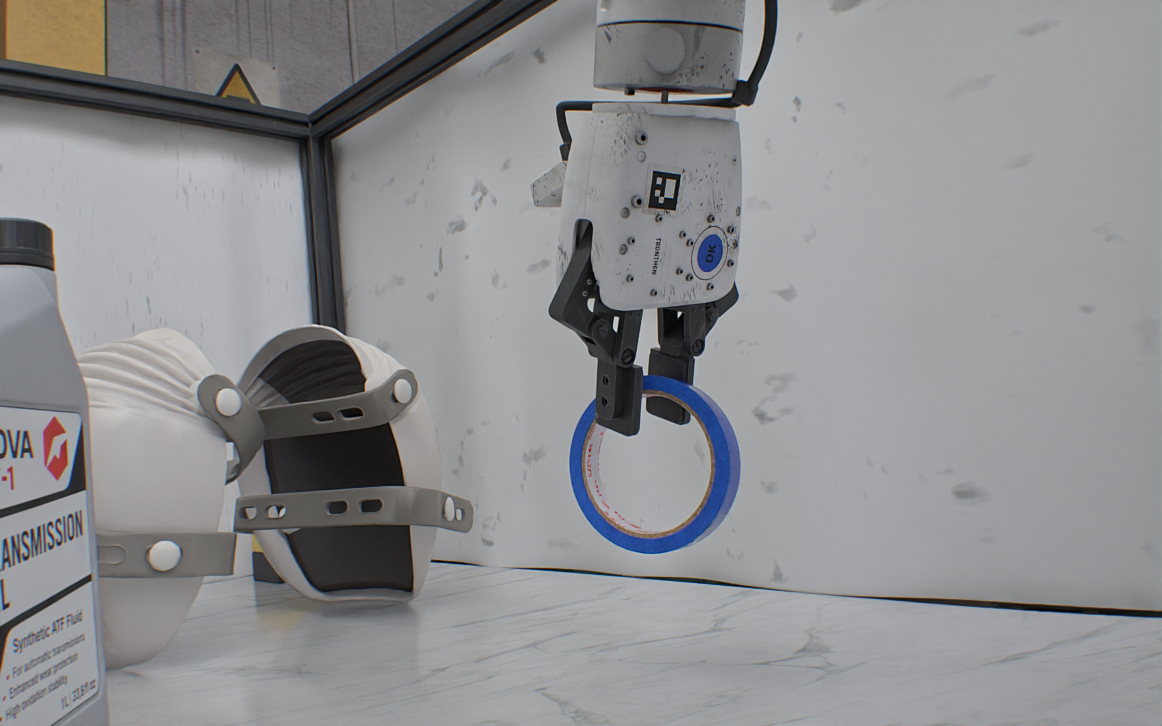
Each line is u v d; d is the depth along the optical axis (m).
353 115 1.060
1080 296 0.524
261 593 0.882
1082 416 0.525
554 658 0.521
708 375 0.714
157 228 1.015
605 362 0.470
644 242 0.437
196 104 1.028
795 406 0.649
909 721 0.368
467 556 0.952
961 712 0.372
